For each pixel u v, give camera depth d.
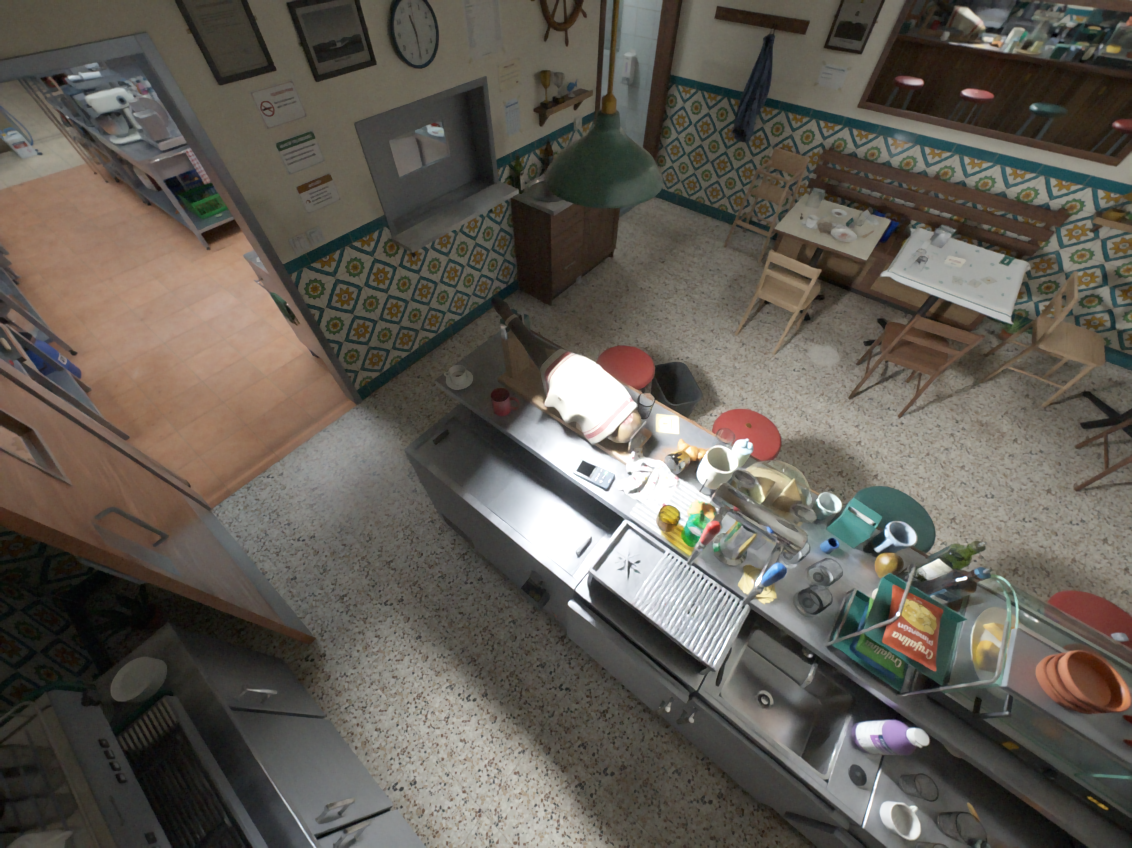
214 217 4.496
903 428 3.166
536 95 3.122
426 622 2.379
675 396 3.226
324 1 1.924
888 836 1.231
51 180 5.384
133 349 3.628
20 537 2.068
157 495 2.090
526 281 3.975
